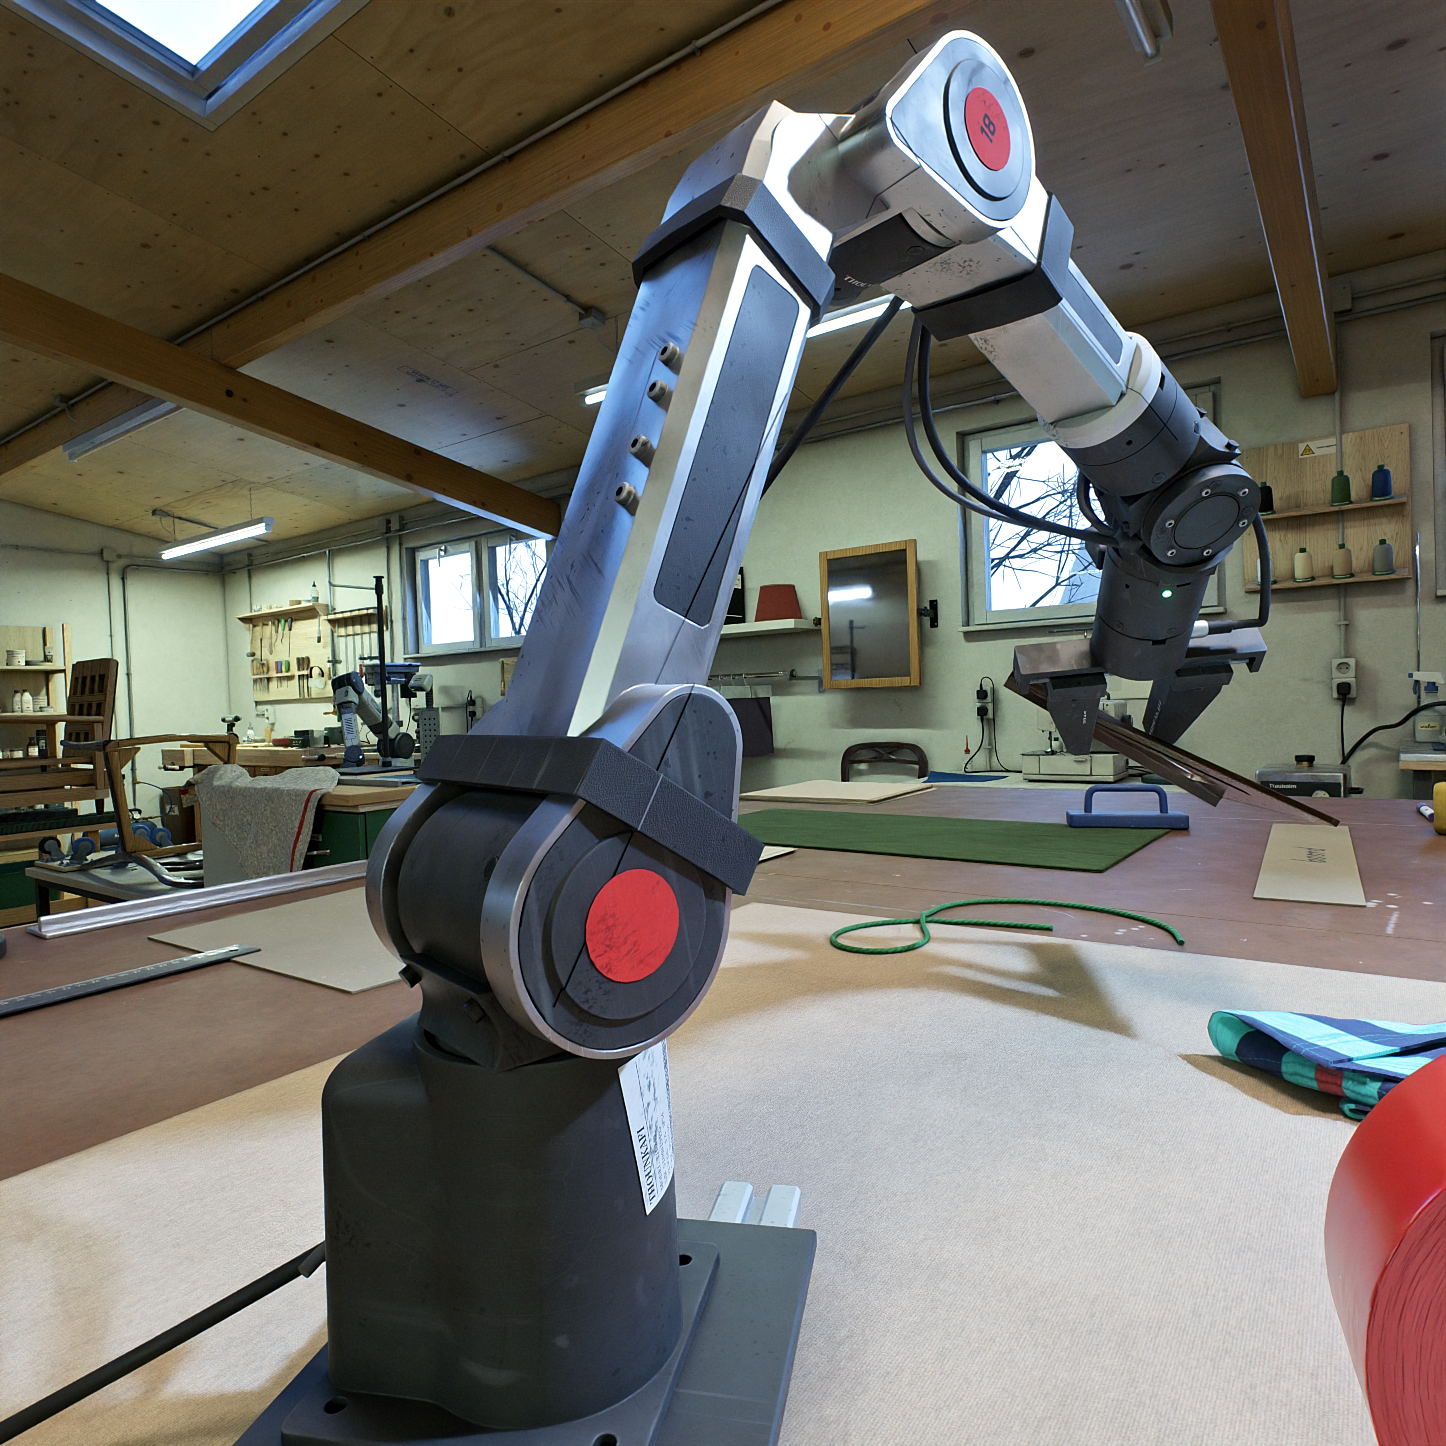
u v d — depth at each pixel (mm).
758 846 240
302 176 2904
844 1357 294
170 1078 544
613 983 212
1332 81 2317
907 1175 403
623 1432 216
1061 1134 435
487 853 220
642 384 271
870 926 829
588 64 2401
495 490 4949
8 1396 290
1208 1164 403
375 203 3015
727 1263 286
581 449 4984
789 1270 281
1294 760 3224
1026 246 358
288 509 6354
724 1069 525
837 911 899
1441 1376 190
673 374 260
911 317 3503
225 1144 455
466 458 5213
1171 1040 543
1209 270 3108
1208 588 3410
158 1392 290
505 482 5005
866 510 4169
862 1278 333
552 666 251
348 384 4359
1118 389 419
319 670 6853
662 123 2379
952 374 3906
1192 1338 297
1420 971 655
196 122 2694
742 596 4539
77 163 2905
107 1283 347
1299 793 2827
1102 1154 415
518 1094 218
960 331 405
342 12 2284
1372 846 1135
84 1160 444
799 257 278
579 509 274
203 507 6424
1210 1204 372
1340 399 3092
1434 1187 191
